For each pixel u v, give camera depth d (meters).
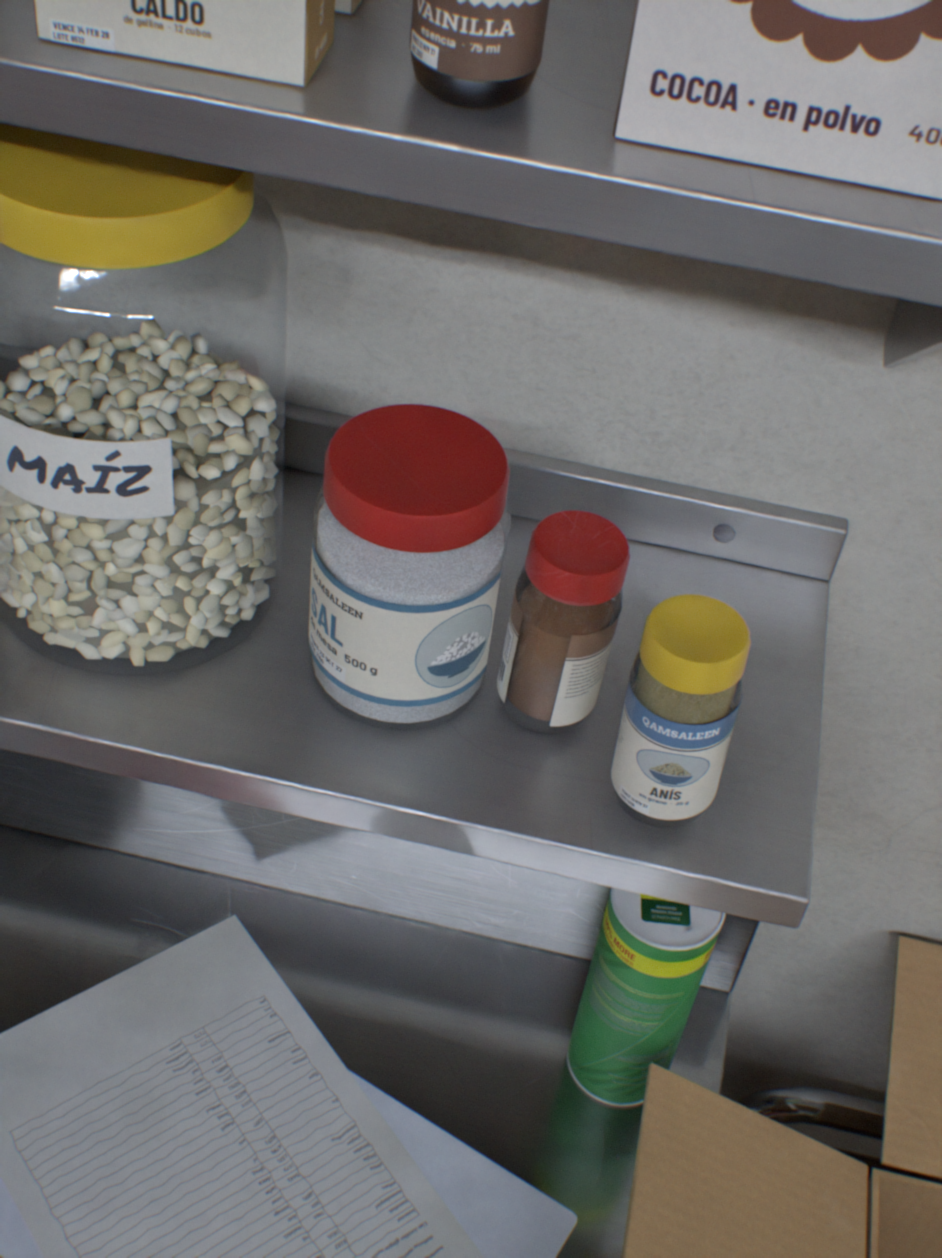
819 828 0.964
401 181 0.476
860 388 0.747
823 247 0.463
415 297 0.763
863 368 0.740
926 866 0.968
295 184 0.734
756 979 1.083
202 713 0.710
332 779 0.690
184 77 0.478
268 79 0.481
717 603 0.640
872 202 0.466
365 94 0.482
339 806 0.690
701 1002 1.063
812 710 0.750
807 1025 1.107
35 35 0.488
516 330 0.764
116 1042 0.998
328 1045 1.011
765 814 0.701
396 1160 0.960
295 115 0.469
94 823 1.084
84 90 0.477
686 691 0.625
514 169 0.466
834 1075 1.143
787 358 0.744
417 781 0.694
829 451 0.775
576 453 0.807
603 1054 0.969
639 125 0.472
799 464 0.784
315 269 0.763
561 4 0.543
